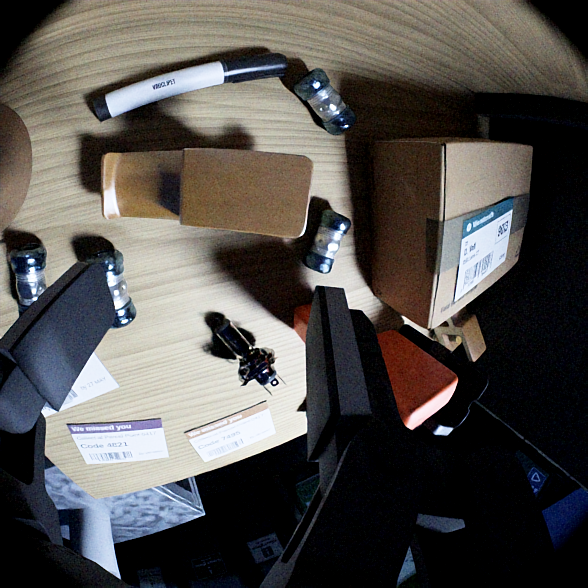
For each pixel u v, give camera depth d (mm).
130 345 201
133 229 169
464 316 365
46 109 103
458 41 138
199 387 252
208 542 1446
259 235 219
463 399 276
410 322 384
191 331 224
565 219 267
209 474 1712
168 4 94
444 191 178
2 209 93
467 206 198
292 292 258
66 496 297
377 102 214
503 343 411
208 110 159
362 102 208
